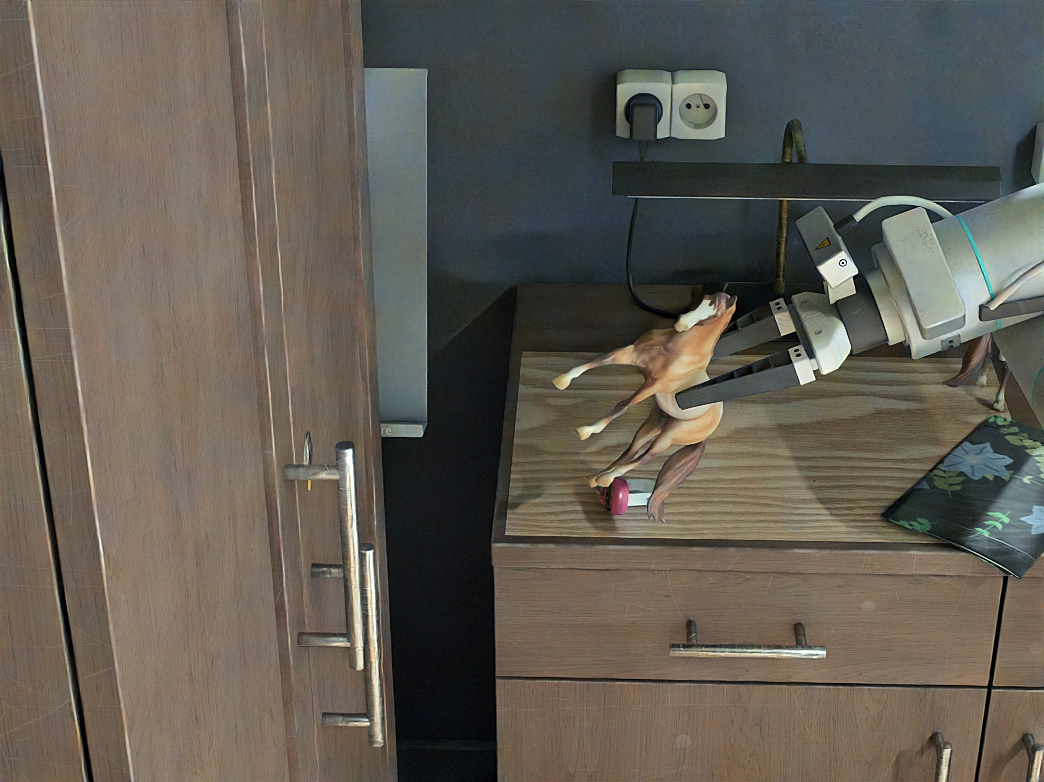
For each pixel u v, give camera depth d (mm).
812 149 2073
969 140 2061
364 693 1707
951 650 1758
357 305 1611
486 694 2447
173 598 939
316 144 1372
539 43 2029
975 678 1773
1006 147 2063
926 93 2037
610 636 1766
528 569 1734
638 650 1773
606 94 2053
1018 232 1526
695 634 1737
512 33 2025
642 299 2115
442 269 2161
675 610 1749
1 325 721
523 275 2160
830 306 1587
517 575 1738
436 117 2074
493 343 2204
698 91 2007
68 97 711
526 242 2141
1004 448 1826
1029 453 1819
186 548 967
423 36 2030
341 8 1487
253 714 1163
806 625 1751
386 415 1859
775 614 1747
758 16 2005
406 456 2281
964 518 1723
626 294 2125
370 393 1657
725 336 1622
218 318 1039
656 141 2077
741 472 1806
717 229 2124
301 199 1309
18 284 722
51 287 715
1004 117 2047
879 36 2009
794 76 2035
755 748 1822
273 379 1168
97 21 780
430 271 2163
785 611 1745
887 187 1815
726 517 1741
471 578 2362
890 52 2017
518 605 1754
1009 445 1831
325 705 1412
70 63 713
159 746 877
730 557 1705
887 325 1557
